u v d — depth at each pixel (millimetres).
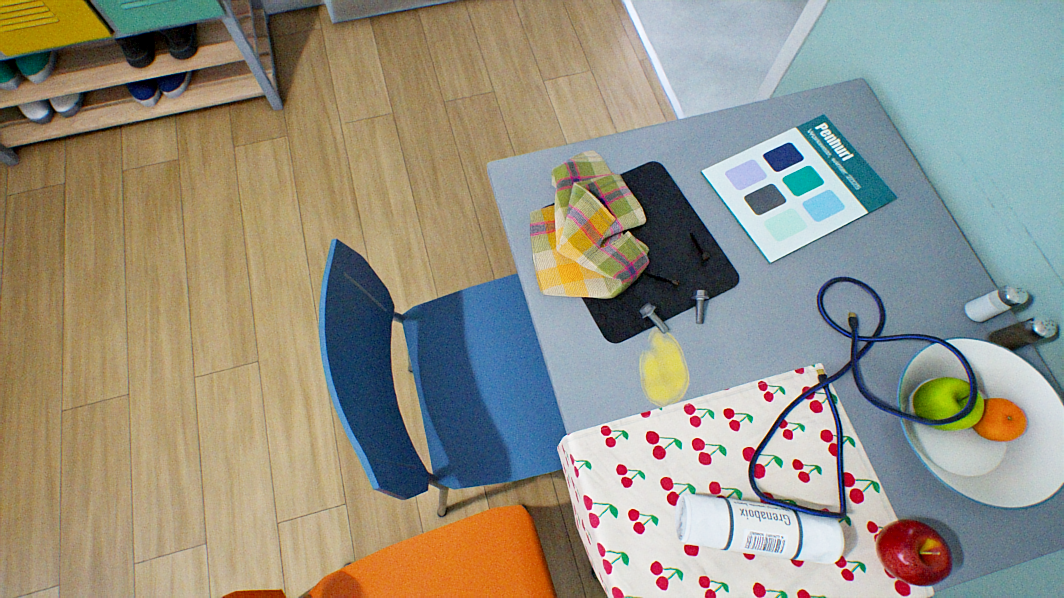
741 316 894
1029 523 786
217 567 1429
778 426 831
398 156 1883
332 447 1538
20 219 1787
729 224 954
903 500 795
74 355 1627
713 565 763
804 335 883
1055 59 781
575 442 819
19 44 1489
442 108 1956
